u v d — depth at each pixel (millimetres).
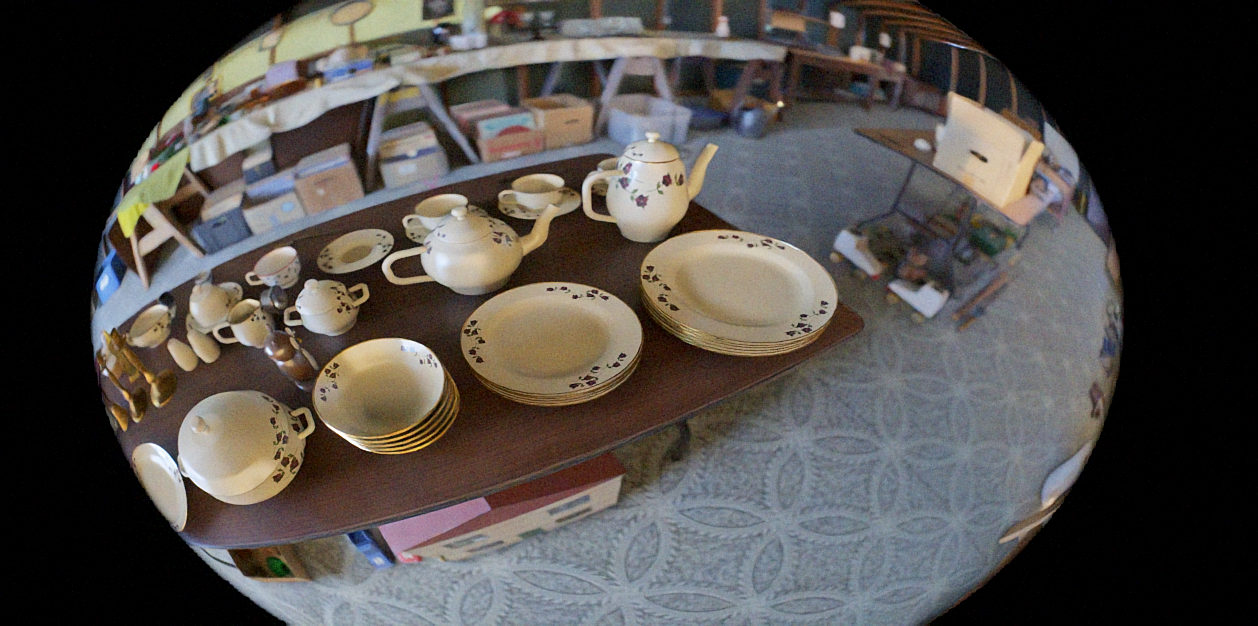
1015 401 1253
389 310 636
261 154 1914
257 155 1915
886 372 1403
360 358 464
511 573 921
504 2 2225
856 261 1740
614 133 2890
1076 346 1445
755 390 1364
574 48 2149
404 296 658
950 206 2400
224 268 728
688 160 2561
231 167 2247
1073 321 1593
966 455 1115
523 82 3012
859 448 1189
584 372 504
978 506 946
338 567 855
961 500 984
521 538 976
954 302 1678
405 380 471
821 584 854
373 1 1732
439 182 2361
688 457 1197
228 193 1971
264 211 1957
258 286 681
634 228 716
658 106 3440
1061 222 2685
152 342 535
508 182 918
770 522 1031
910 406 1291
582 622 807
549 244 751
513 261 620
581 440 489
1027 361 1402
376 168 2580
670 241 671
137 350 542
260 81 1775
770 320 574
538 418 510
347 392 447
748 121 2845
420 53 1902
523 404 524
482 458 468
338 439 472
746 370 562
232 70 1524
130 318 611
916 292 1533
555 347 540
